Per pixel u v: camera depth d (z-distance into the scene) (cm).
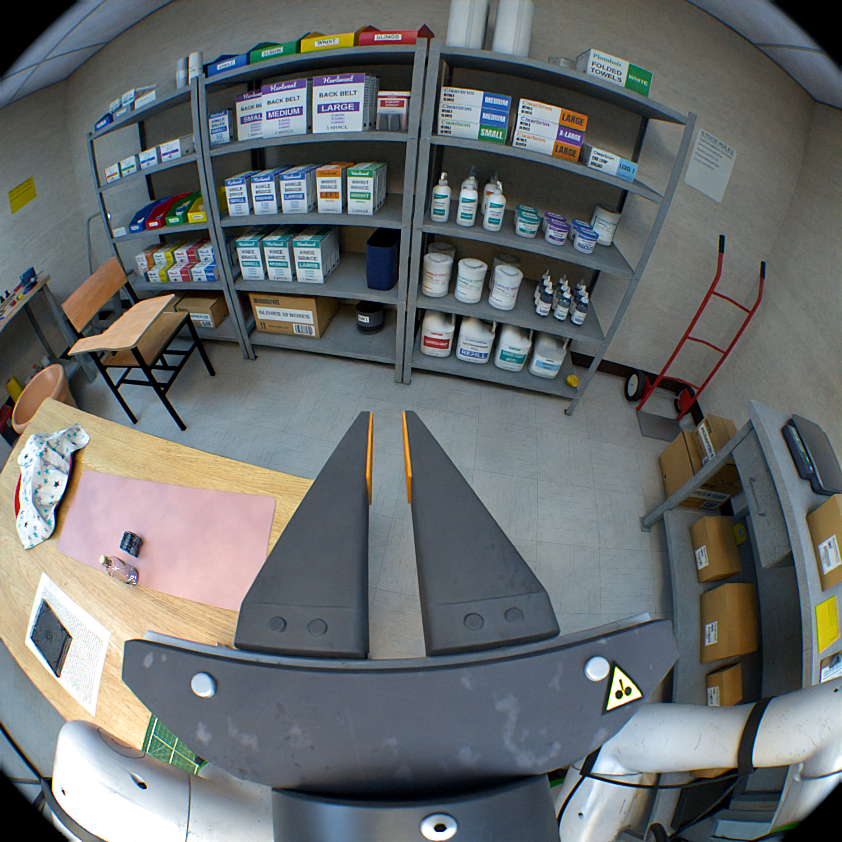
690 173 103.9
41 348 150.1
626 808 21.9
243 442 157.2
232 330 184.9
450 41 66.3
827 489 55.4
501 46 64.8
